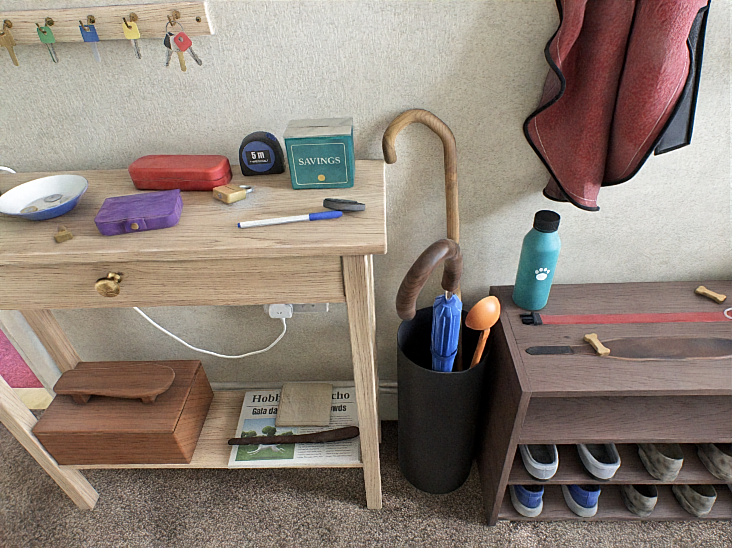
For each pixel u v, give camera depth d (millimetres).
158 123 807
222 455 1025
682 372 776
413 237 942
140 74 757
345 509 1112
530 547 1025
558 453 991
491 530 1058
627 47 673
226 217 673
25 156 852
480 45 719
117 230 640
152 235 643
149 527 1102
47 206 713
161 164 741
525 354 825
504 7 687
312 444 1022
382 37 715
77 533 1099
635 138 674
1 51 741
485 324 779
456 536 1051
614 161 738
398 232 935
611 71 669
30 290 706
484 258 970
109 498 1164
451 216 850
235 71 751
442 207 897
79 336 1145
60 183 751
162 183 740
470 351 1033
